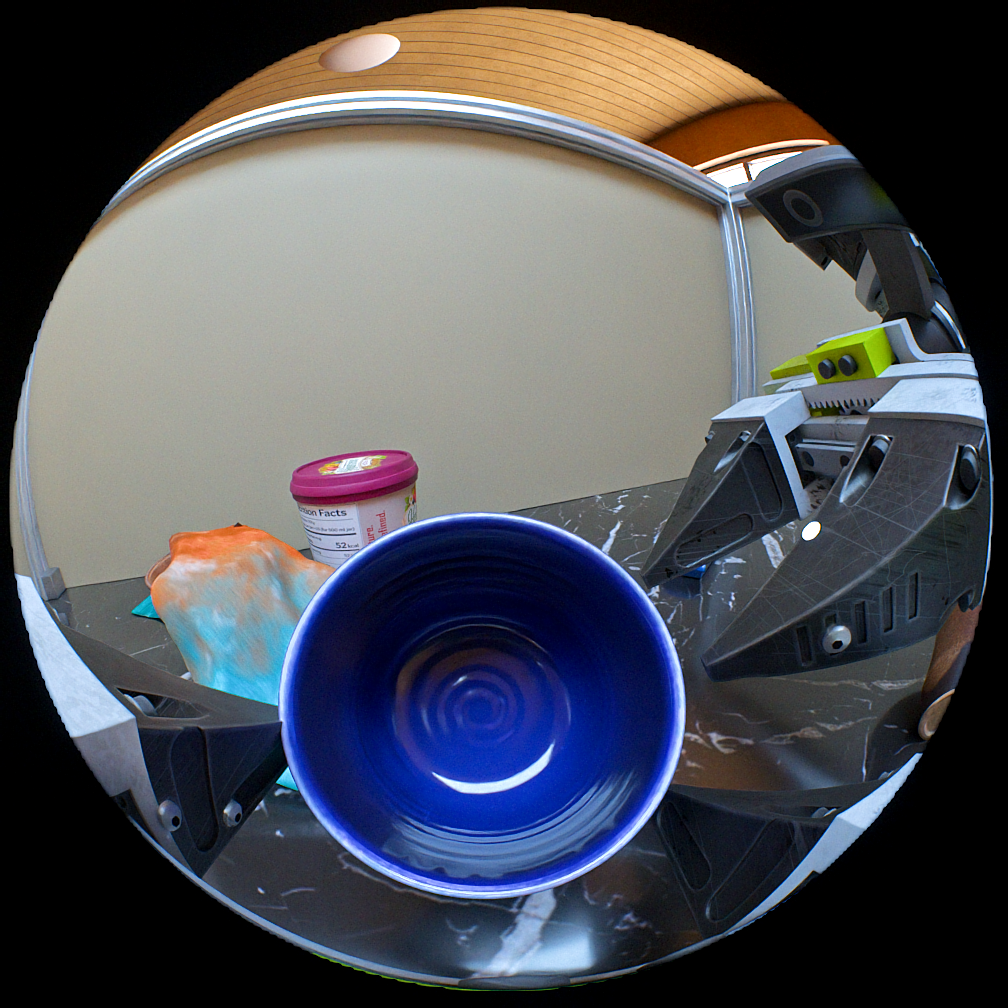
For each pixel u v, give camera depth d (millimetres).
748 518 110
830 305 423
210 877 58
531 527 87
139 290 255
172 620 131
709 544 112
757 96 623
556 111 1306
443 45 686
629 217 471
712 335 591
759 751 137
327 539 283
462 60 832
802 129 590
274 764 58
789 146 789
